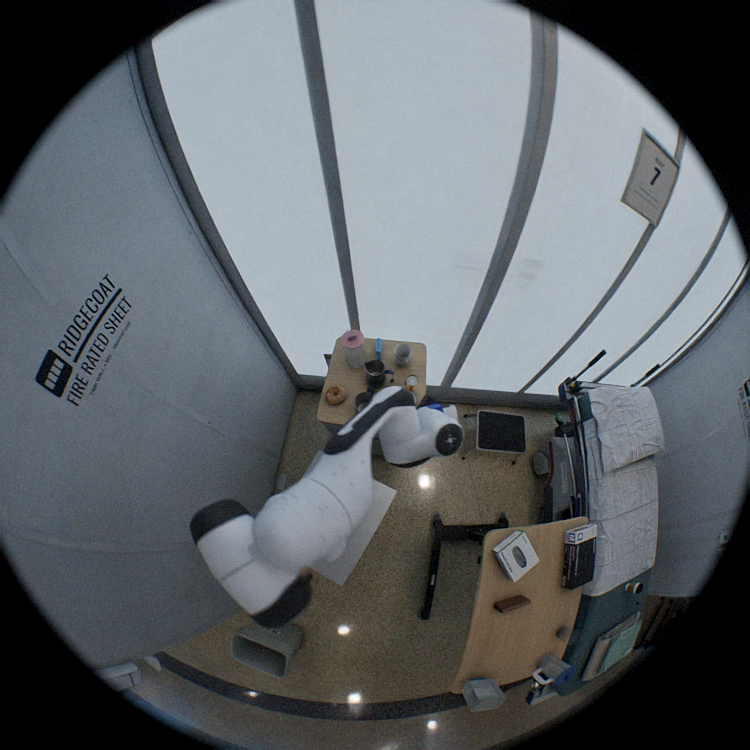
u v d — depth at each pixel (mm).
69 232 180
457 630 872
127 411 478
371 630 945
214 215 628
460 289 833
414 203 573
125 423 468
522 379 1312
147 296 517
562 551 504
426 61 186
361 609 1039
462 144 381
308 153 457
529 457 1442
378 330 1135
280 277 902
